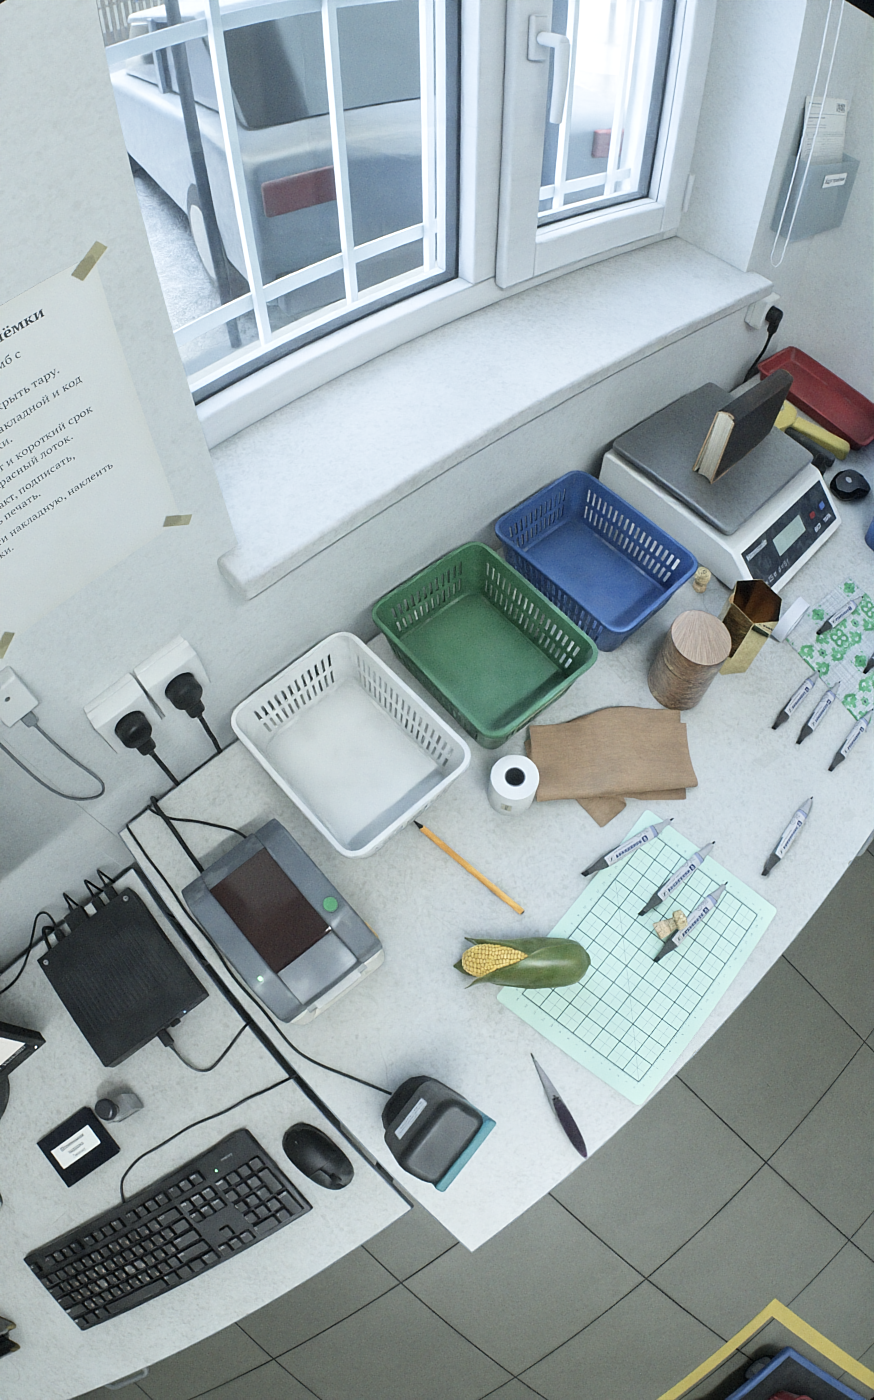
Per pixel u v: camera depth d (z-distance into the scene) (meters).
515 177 0.745
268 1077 0.851
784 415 1.203
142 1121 0.815
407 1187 0.704
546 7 0.524
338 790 0.920
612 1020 0.787
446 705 0.945
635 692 0.981
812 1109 1.418
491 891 0.864
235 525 0.760
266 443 0.817
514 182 0.751
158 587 0.707
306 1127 0.807
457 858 0.875
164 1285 0.685
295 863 0.747
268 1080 0.850
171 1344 0.653
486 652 1.006
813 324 1.259
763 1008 1.550
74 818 0.863
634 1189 1.368
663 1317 1.194
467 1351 1.180
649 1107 1.460
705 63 0.716
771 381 0.946
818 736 0.946
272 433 0.825
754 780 0.920
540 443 1.024
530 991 0.806
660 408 1.209
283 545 0.746
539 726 0.938
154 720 0.795
